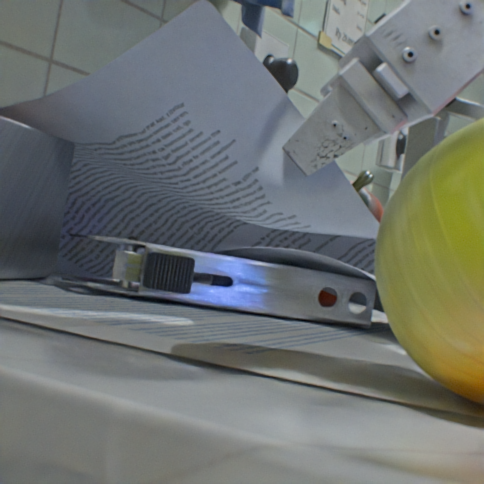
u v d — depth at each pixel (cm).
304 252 40.2
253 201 41.7
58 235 41.8
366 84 38.2
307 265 44.2
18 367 19.2
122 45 83.8
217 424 16.9
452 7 37.6
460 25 37.6
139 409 17.4
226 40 37.4
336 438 17.2
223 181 41.2
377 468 15.4
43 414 18.1
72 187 48.7
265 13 107.4
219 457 16.4
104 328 27.5
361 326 42.4
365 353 32.3
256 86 39.2
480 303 19.4
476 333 19.9
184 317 35.1
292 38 114.7
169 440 16.8
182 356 24.4
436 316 20.3
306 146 39.8
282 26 111.8
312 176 40.9
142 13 85.8
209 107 39.1
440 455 16.9
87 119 39.4
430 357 21.4
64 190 41.6
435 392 24.8
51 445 18.0
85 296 37.0
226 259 40.1
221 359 24.9
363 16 133.8
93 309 32.5
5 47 70.3
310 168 40.0
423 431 19.2
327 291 48.6
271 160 40.7
